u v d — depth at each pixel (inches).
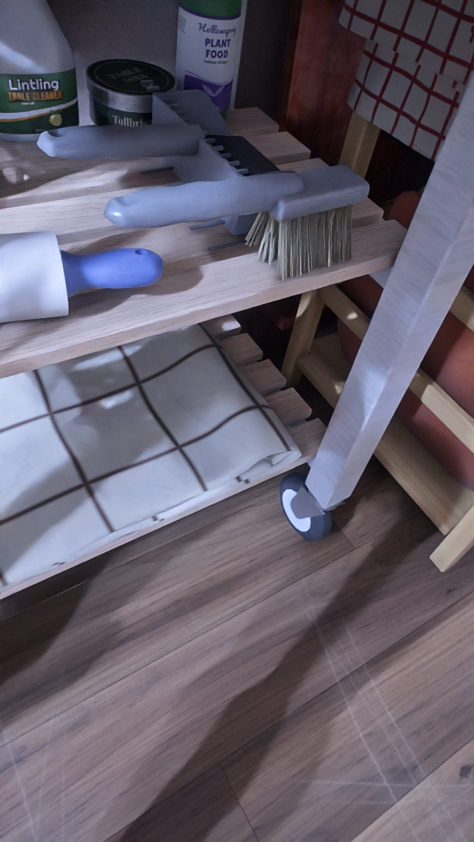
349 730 26.66
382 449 33.91
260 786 24.75
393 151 37.08
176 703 26.32
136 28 27.13
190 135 18.22
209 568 30.72
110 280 14.55
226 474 25.26
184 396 27.49
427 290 18.45
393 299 19.81
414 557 32.97
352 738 26.46
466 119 15.47
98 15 25.94
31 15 17.96
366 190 17.17
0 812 22.95
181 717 25.98
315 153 33.80
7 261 13.19
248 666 27.81
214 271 17.22
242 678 27.42
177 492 24.25
